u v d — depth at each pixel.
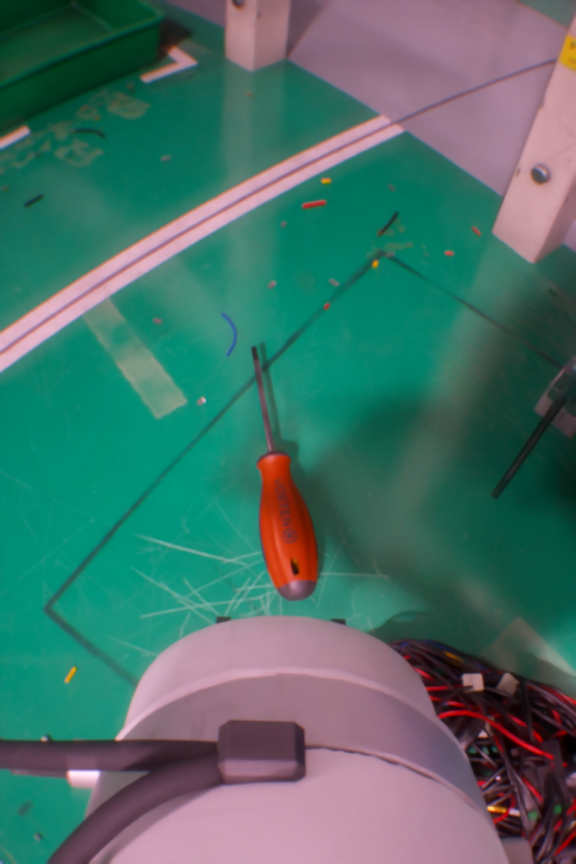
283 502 0.340
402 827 0.087
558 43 0.597
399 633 0.350
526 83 0.551
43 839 0.291
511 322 0.432
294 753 0.091
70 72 0.450
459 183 0.478
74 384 0.379
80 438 0.367
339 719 0.107
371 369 0.405
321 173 0.465
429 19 0.582
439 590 0.360
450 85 0.532
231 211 0.440
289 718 0.105
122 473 0.363
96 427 0.371
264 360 0.399
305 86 0.507
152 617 0.337
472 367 0.415
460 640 0.352
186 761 0.089
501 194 0.480
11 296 0.397
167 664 0.157
